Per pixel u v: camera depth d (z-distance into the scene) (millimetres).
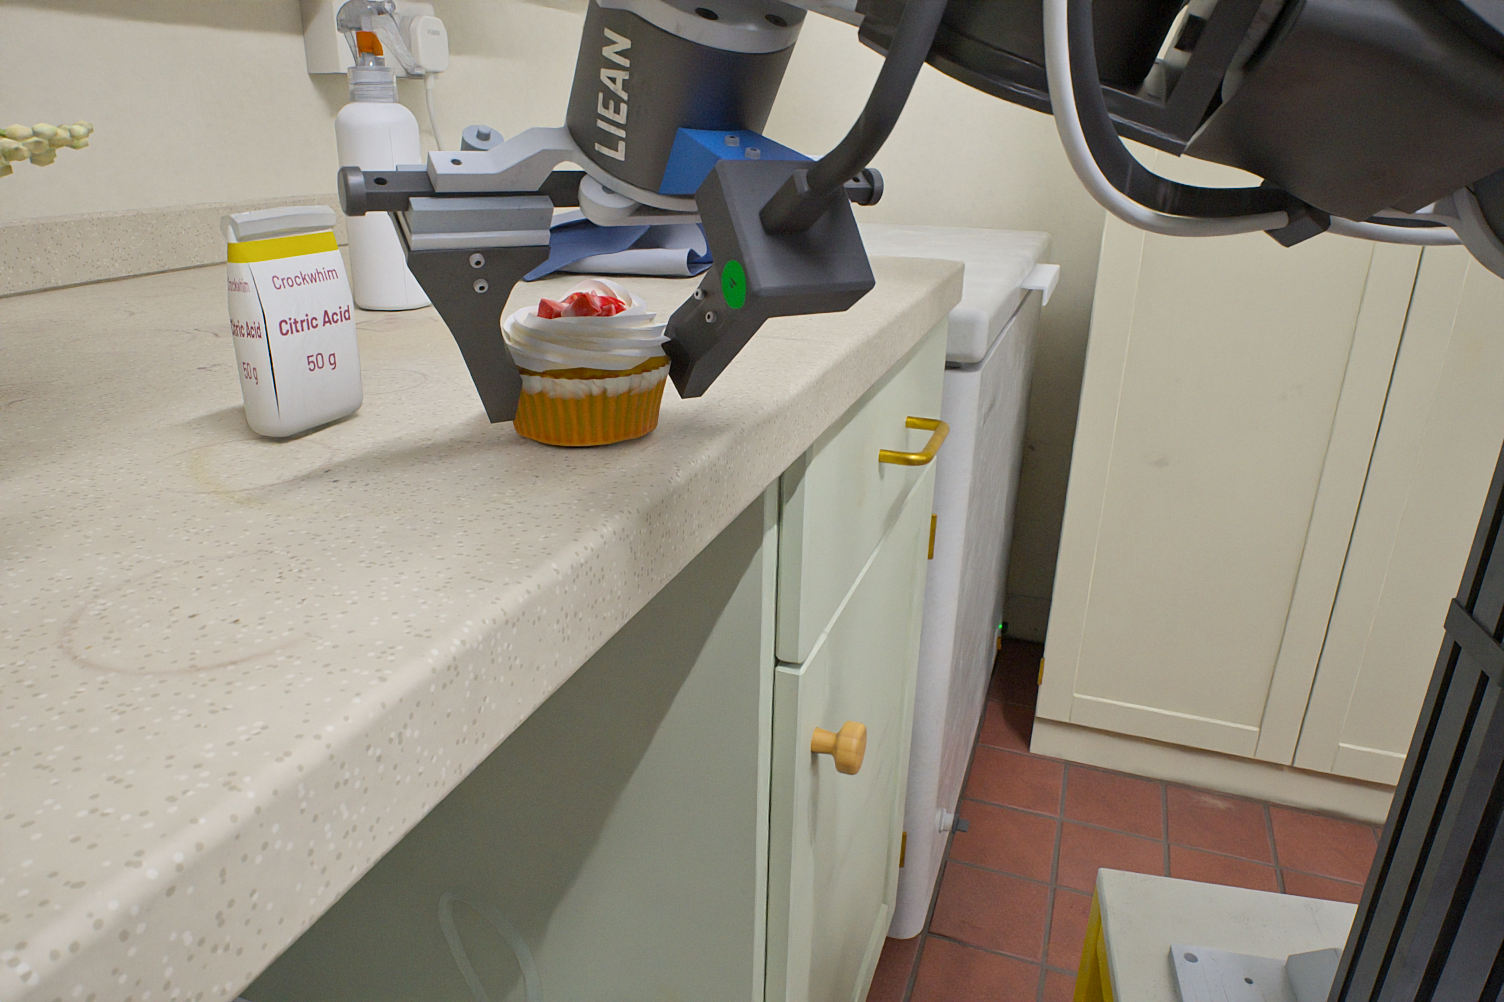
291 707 199
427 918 764
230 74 819
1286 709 1512
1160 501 1481
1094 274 1816
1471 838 471
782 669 593
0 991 134
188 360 489
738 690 584
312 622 234
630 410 360
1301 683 1491
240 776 178
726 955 663
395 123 584
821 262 237
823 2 232
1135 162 215
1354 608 1427
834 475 594
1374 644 1441
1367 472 1369
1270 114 208
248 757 183
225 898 170
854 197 342
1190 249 1351
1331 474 1378
